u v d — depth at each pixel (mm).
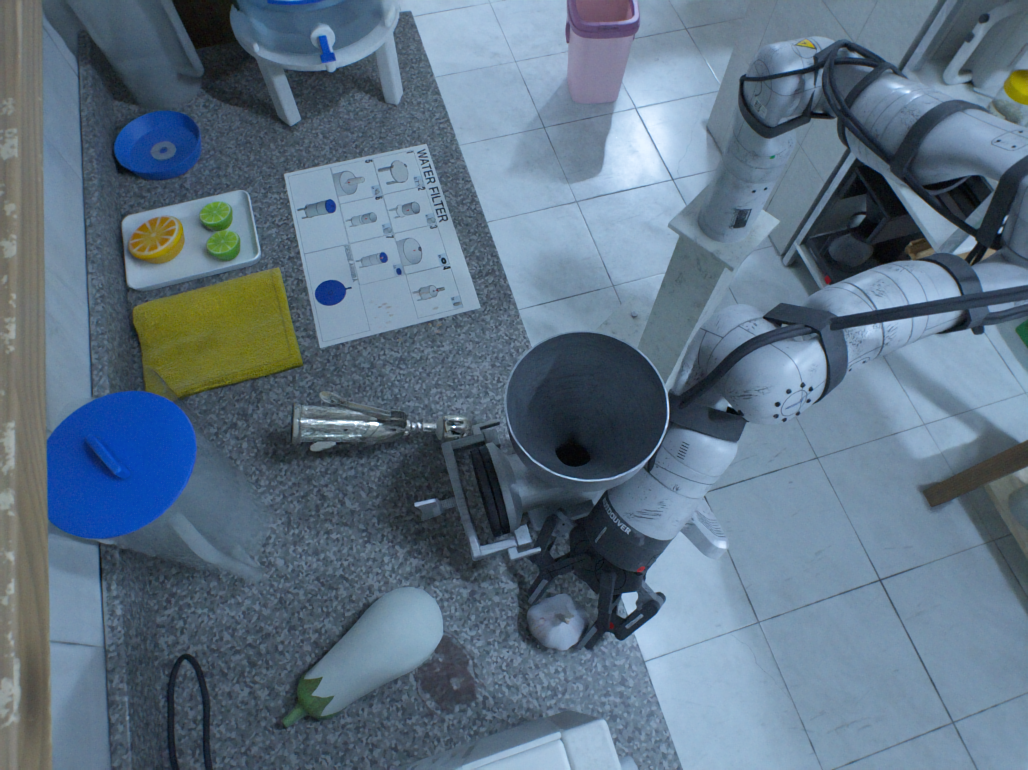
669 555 1600
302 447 764
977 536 1638
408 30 1064
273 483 745
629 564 584
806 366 476
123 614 629
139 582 675
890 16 1365
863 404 1783
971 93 1325
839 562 1603
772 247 1994
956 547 1626
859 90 724
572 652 679
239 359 794
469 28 2368
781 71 807
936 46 1364
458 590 702
